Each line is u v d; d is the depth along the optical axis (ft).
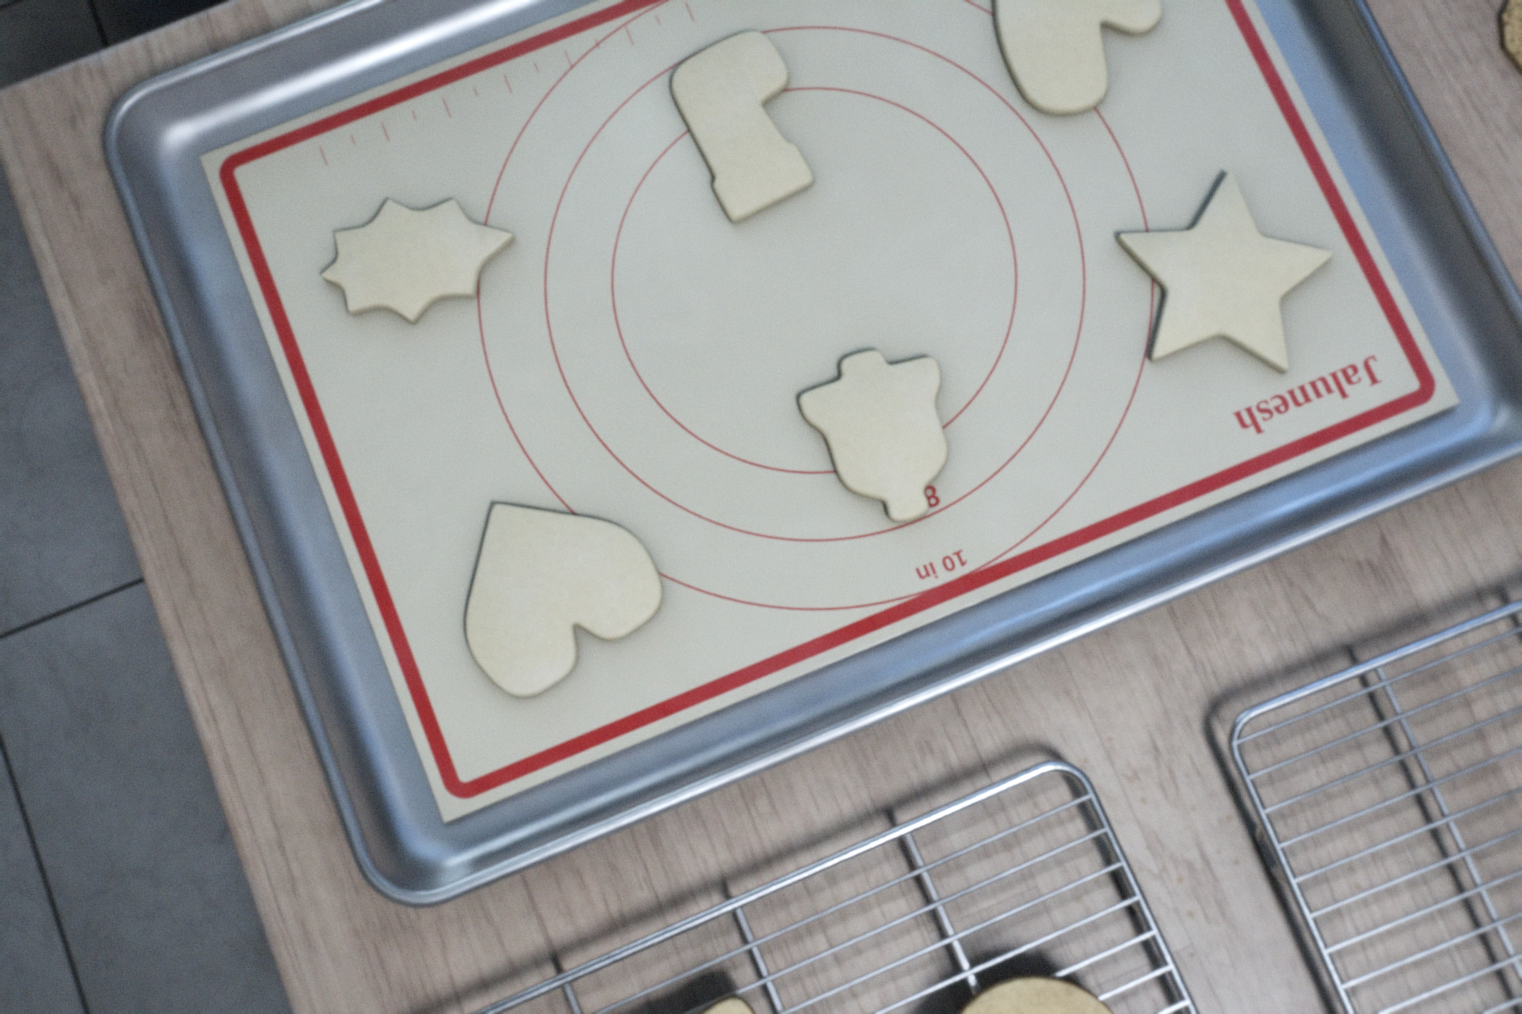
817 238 2.094
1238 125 2.107
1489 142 2.112
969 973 1.875
